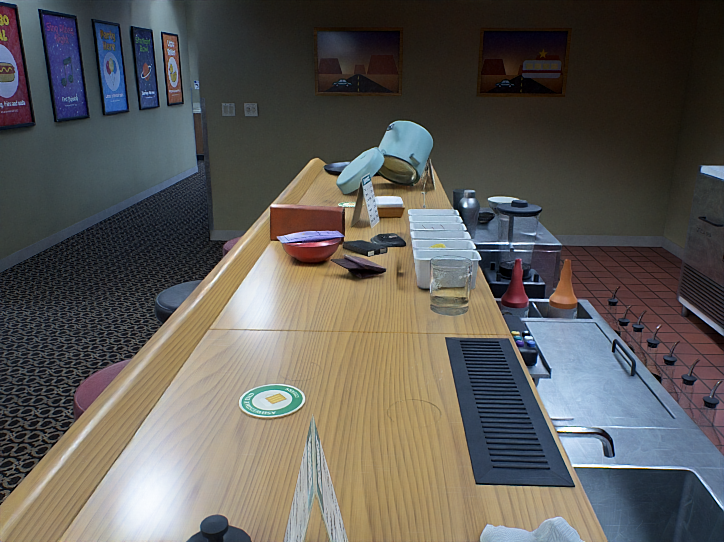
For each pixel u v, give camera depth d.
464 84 5.295
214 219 5.751
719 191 3.506
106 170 6.660
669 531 1.239
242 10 5.183
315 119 5.435
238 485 0.684
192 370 0.948
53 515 0.619
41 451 2.565
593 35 5.135
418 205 2.144
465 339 1.051
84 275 4.789
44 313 4.032
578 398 1.455
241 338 1.063
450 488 0.681
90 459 0.704
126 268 4.965
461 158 5.489
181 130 9.054
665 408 1.417
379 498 0.664
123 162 7.085
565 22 5.113
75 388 3.077
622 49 5.160
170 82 8.537
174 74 8.691
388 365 0.967
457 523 0.628
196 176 9.387
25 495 0.625
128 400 0.822
